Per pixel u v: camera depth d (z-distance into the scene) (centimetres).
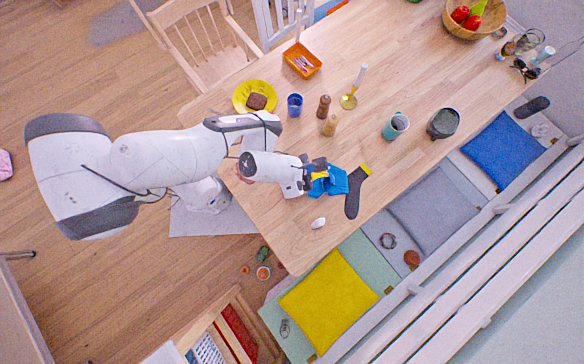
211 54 189.1
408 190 118.3
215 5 200.8
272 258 152.8
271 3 201.9
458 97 98.1
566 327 54.3
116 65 185.7
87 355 138.9
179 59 103.2
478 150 119.6
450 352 62.8
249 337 127.0
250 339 126.4
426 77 100.2
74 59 186.5
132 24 195.0
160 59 187.5
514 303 68.5
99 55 187.7
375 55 102.6
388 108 96.5
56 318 143.2
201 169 42.6
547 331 56.3
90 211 32.6
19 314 122.7
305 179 68.4
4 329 120.9
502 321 66.2
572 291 60.3
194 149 40.6
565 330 53.9
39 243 153.4
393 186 88.8
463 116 96.1
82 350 139.4
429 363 63.6
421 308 86.3
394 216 115.1
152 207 159.7
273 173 56.7
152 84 182.0
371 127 94.4
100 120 174.4
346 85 98.9
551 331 55.7
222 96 97.0
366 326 103.6
